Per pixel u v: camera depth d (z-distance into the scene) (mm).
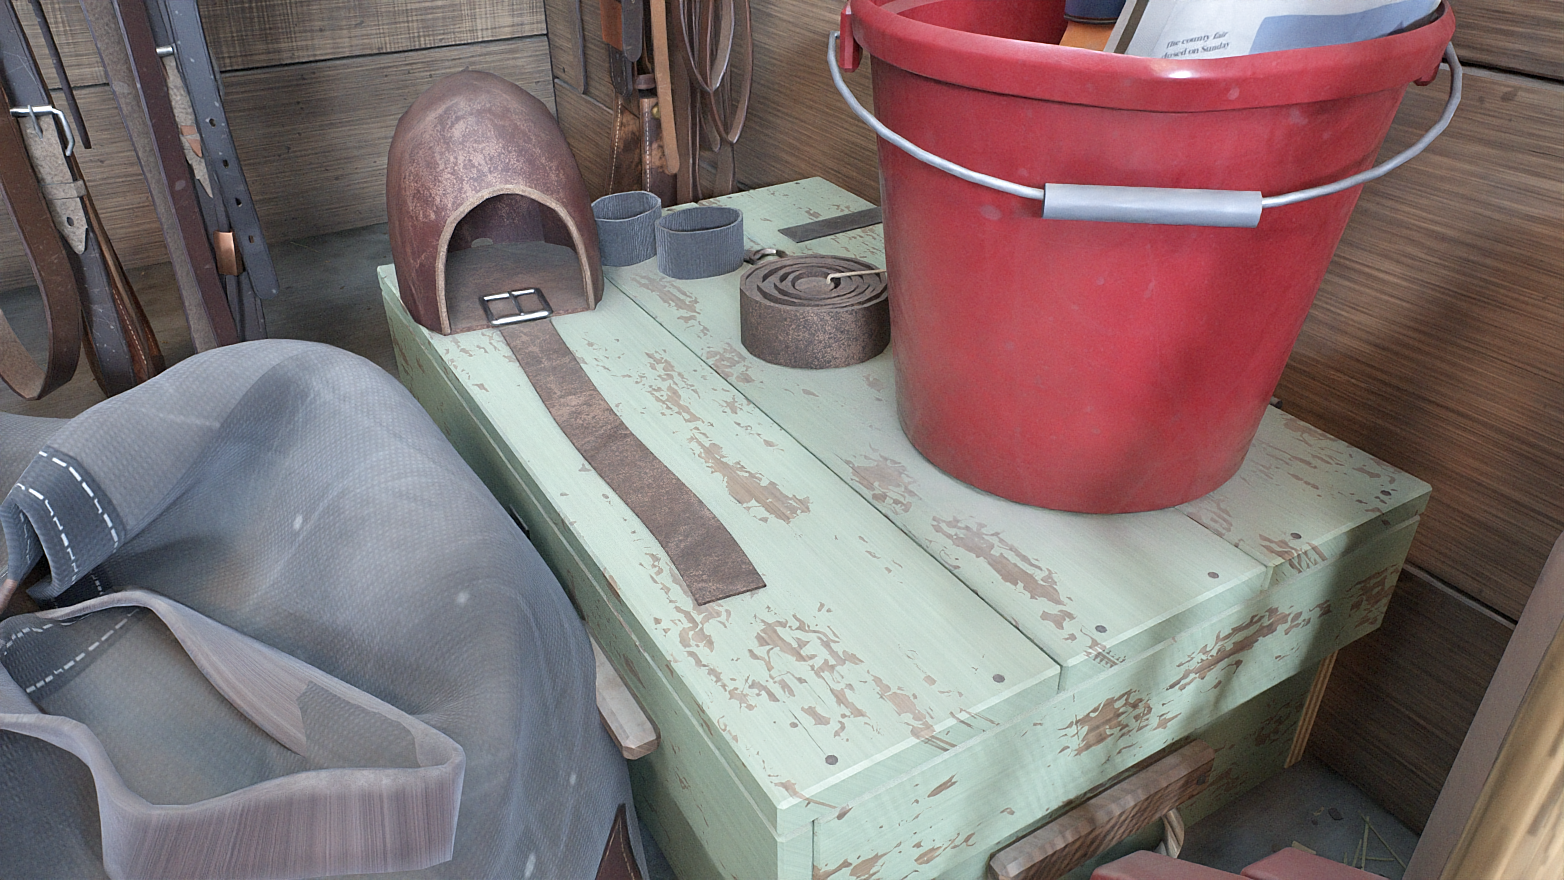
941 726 461
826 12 1023
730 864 501
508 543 540
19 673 449
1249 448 640
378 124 1587
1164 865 515
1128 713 542
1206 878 495
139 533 559
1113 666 513
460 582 503
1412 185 602
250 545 579
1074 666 494
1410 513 608
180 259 847
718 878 592
